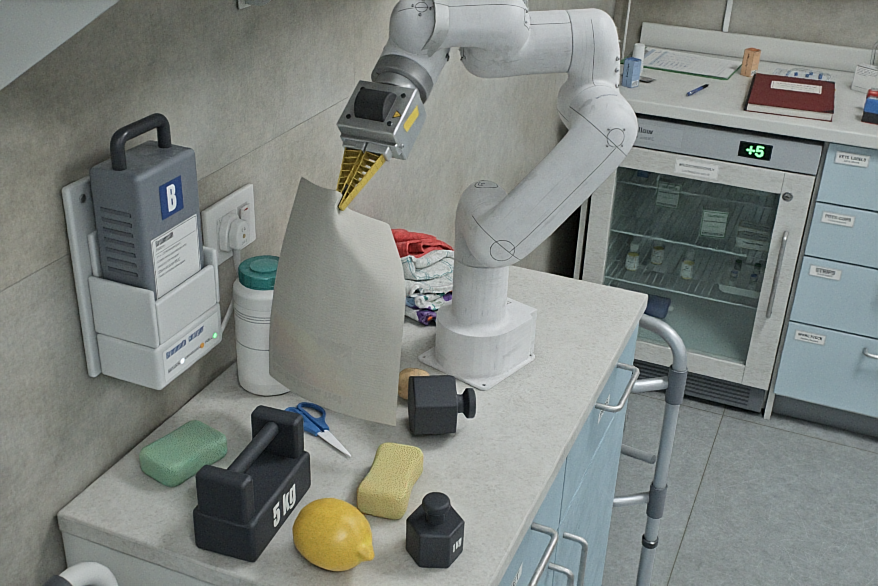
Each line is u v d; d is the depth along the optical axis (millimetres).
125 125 1201
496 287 1472
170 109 1273
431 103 2047
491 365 1504
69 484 1248
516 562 1285
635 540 2571
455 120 2191
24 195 1076
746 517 2665
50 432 1195
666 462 1970
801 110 2672
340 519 1129
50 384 1177
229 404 1439
